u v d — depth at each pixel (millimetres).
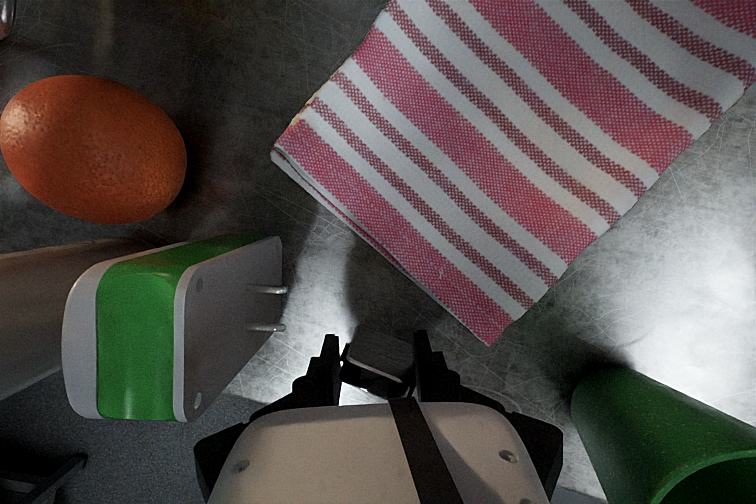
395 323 267
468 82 235
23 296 176
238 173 262
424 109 239
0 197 275
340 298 267
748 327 252
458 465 130
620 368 252
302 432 149
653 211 248
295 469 132
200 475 162
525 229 239
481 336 236
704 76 220
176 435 1283
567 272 255
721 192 244
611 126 231
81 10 258
